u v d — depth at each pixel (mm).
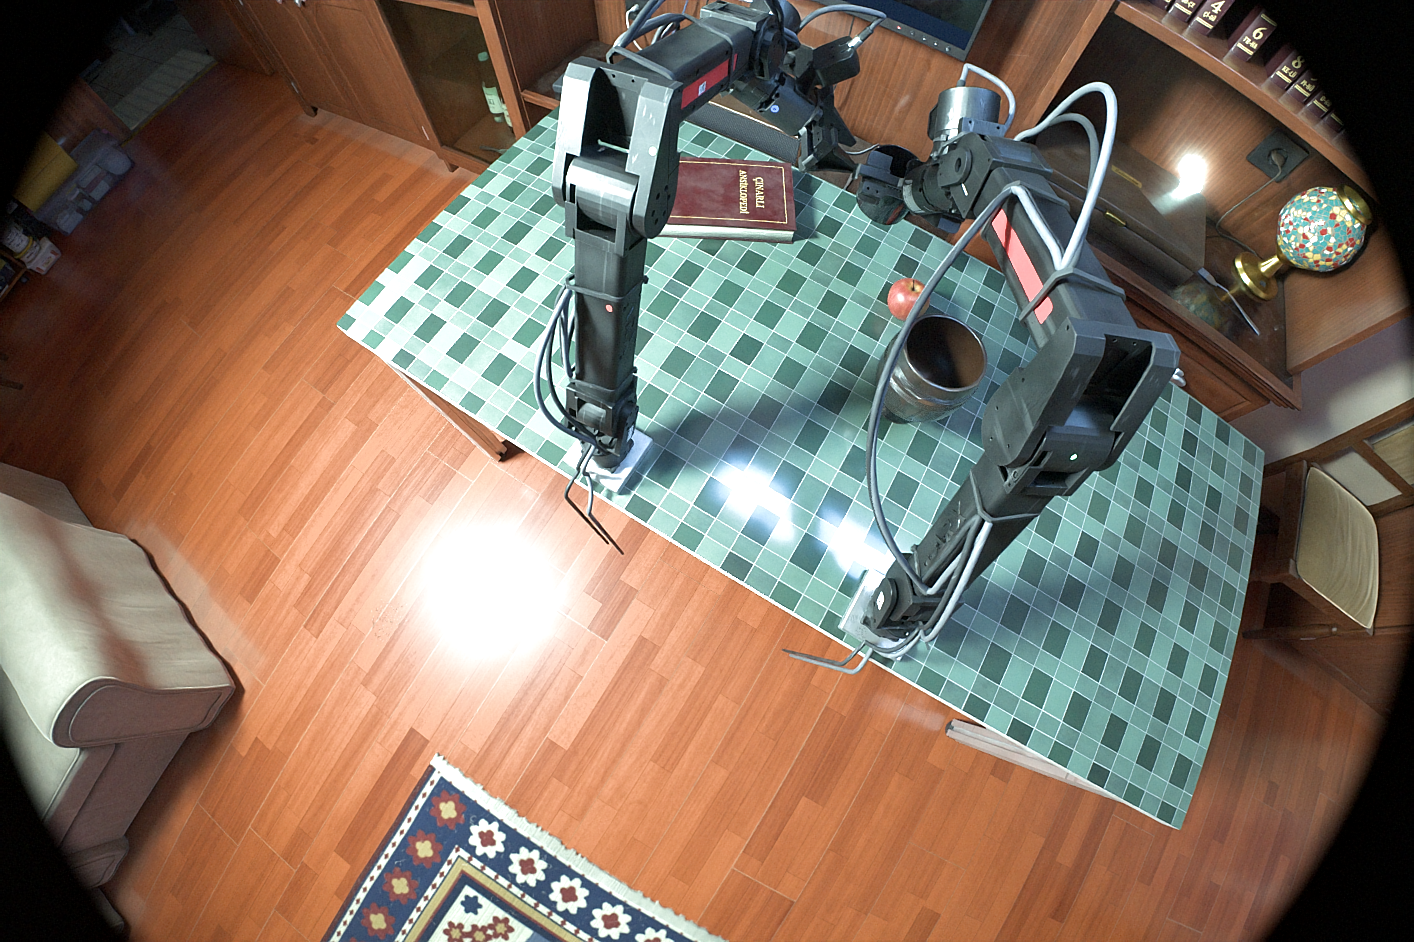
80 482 1371
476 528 1375
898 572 527
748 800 1185
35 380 1494
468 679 1255
